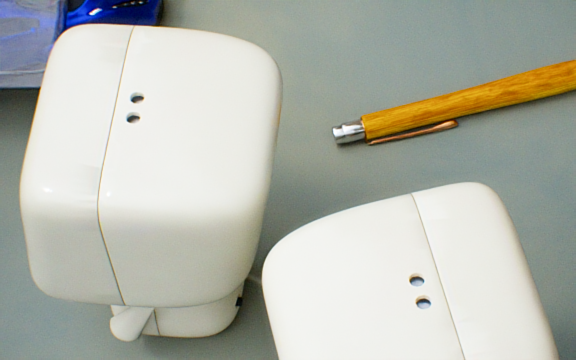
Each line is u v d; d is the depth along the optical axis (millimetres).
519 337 533
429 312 540
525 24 761
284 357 543
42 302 701
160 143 582
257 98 594
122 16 743
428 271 548
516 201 711
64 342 690
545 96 733
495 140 729
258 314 691
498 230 556
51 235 588
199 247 587
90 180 577
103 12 739
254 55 604
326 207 716
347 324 540
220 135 584
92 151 582
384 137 733
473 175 720
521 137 728
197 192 573
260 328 687
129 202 573
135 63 601
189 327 669
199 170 576
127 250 591
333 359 535
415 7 771
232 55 603
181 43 606
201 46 605
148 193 573
